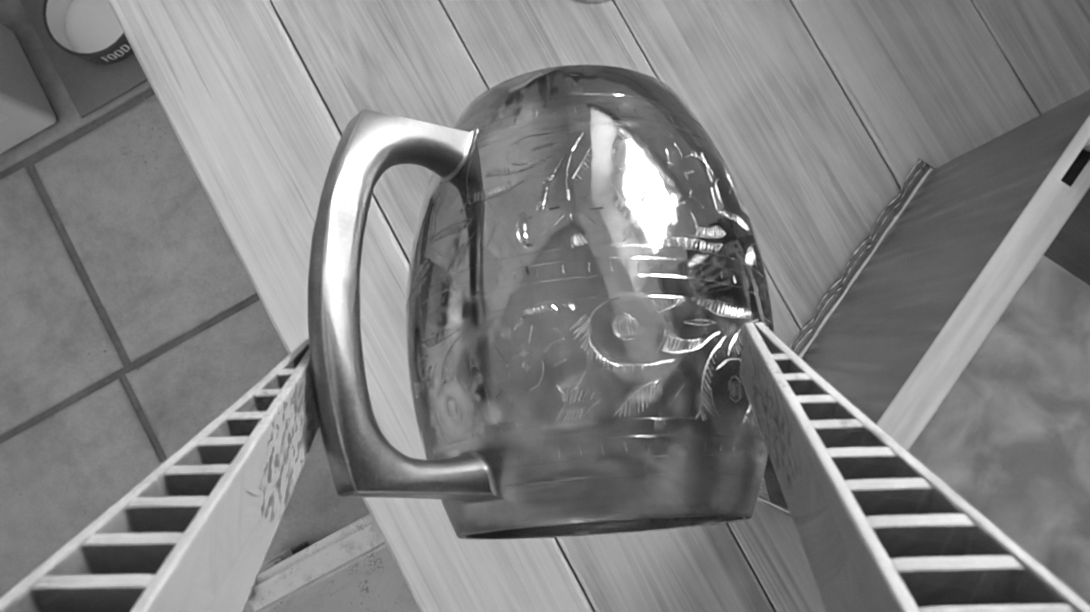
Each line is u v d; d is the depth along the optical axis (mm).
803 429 128
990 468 391
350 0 461
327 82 459
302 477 1355
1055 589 93
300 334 452
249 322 1374
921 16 443
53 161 1408
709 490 170
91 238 1397
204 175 460
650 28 451
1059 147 281
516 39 454
